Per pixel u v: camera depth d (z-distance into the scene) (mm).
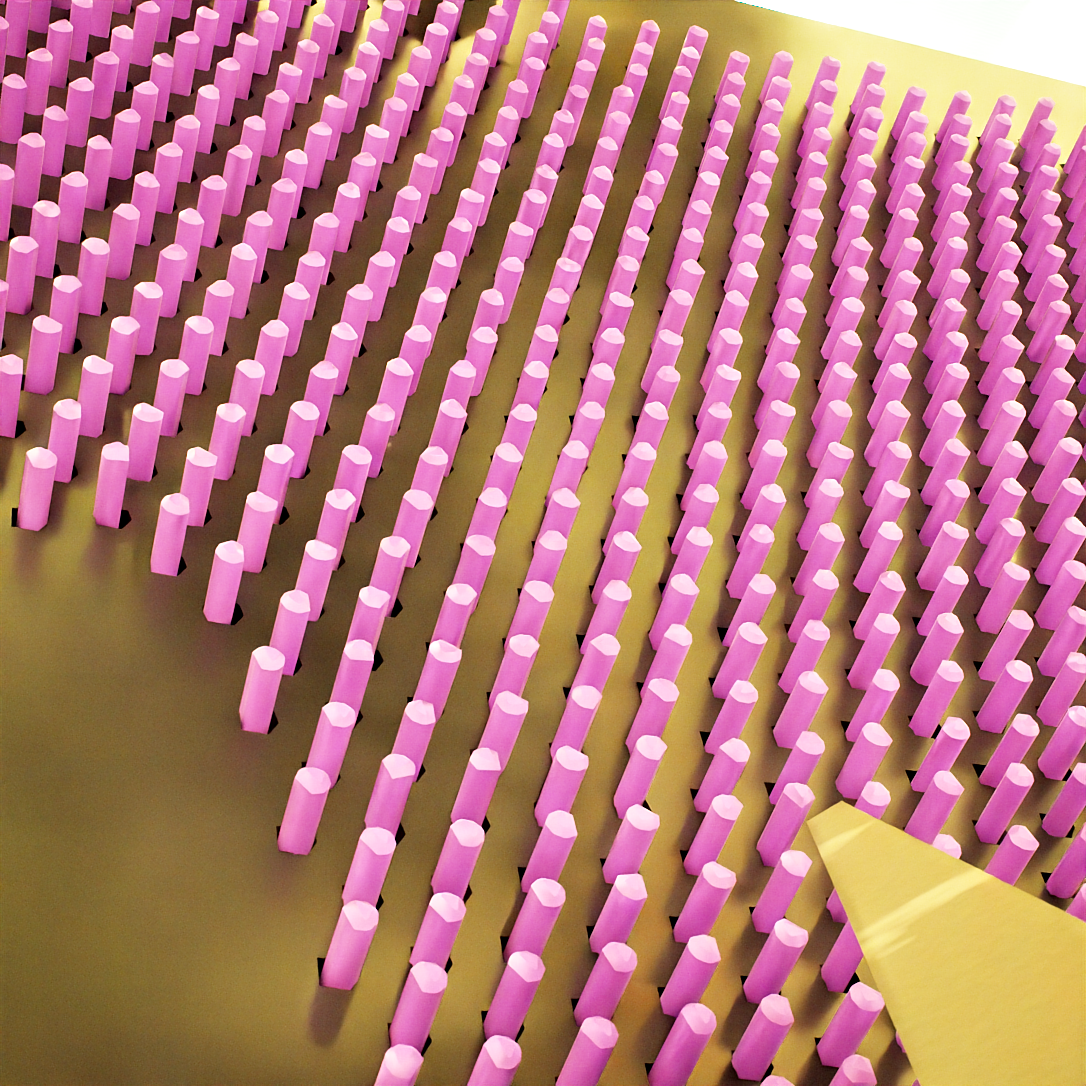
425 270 121
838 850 71
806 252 128
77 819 83
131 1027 76
